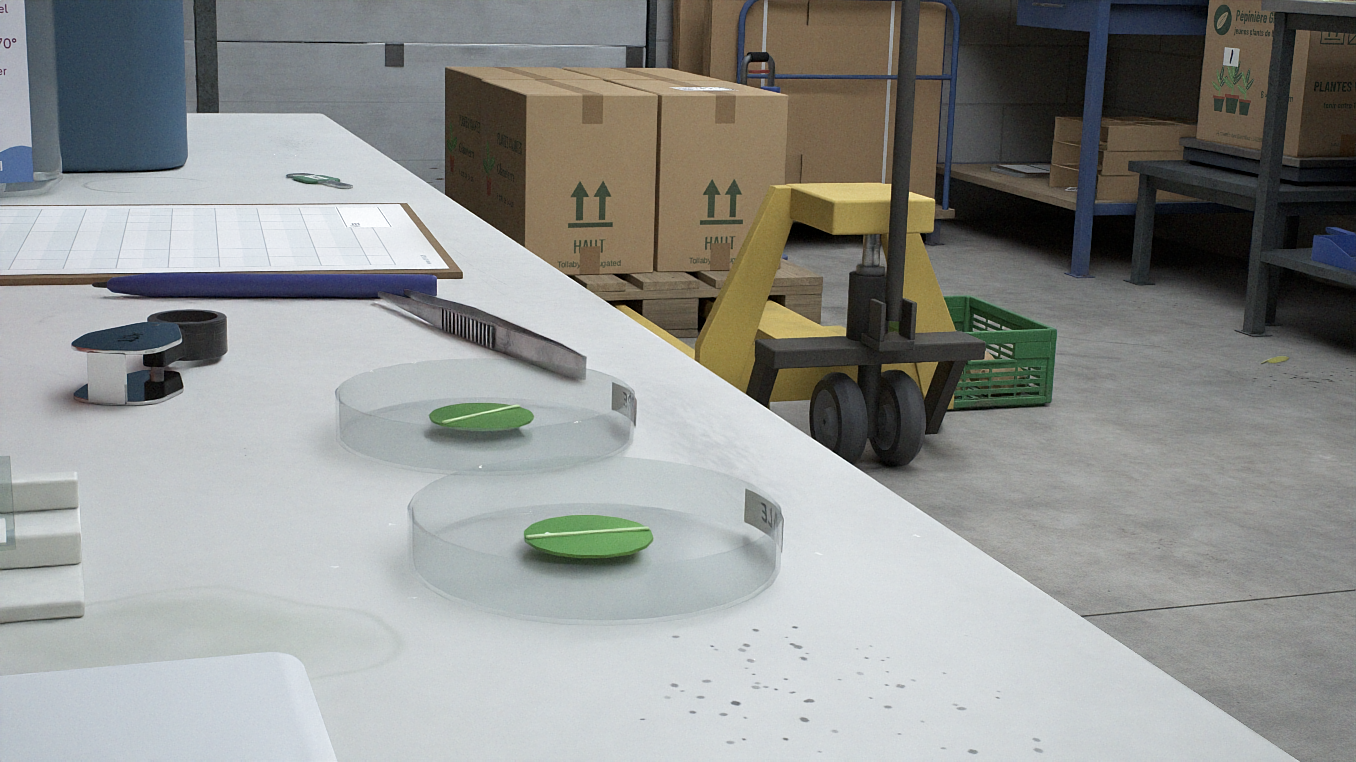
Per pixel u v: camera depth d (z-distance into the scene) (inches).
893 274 127.48
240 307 29.06
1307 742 88.69
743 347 136.92
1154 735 13.92
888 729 13.89
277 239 34.92
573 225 175.62
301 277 29.82
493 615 16.01
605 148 174.89
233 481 19.74
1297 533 121.49
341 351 26.15
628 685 14.58
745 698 14.39
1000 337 151.01
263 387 23.92
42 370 24.50
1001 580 17.30
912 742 13.67
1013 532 119.96
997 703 14.43
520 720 13.86
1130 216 257.39
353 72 227.15
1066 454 139.34
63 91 44.15
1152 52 250.38
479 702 14.17
